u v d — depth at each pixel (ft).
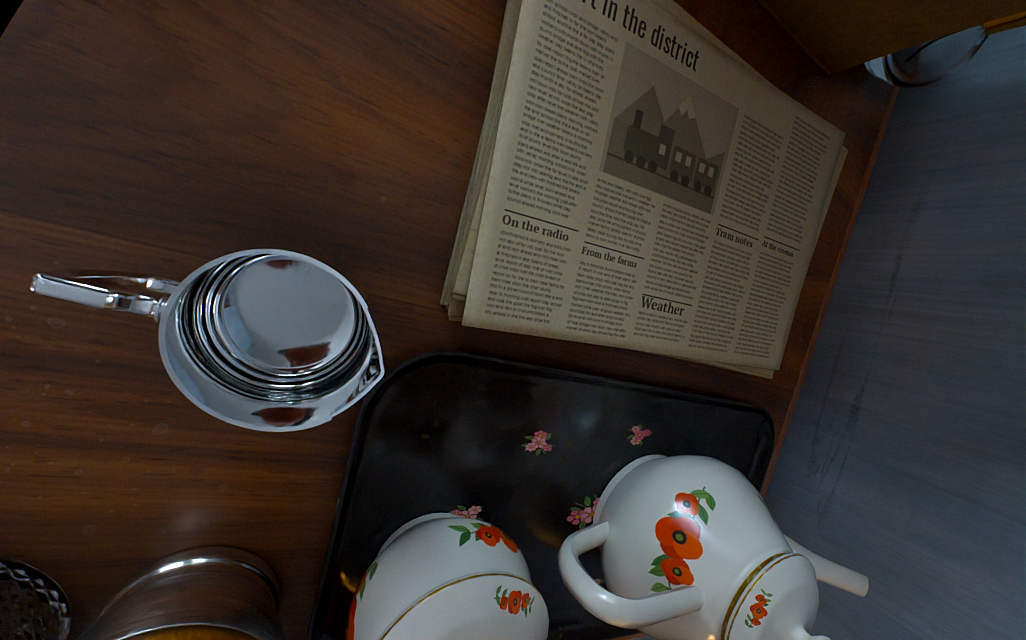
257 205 0.621
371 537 0.795
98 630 0.514
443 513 0.846
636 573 0.831
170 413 0.624
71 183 0.530
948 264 1.186
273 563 0.733
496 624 0.614
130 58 0.531
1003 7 0.802
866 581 0.983
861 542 1.236
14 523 0.568
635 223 0.854
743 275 1.031
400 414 0.773
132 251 0.569
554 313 0.810
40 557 0.588
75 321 0.557
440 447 0.822
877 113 1.260
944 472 1.111
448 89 0.708
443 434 0.820
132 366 0.593
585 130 0.763
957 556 1.060
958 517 1.072
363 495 0.772
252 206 0.619
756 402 1.272
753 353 1.110
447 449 0.830
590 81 0.748
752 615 0.716
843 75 1.156
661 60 0.805
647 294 0.905
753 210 1.002
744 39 0.973
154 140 0.557
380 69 0.657
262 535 0.716
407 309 0.751
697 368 1.122
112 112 0.534
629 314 0.893
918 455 1.163
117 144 0.542
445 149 0.725
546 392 0.908
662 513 0.842
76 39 0.506
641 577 0.824
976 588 1.021
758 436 1.281
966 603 1.030
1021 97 1.118
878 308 1.313
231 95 0.583
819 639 0.703
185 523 0.661
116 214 0.554
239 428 0.668
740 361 1.092
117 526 0.622
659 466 0.949
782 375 1.306
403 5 0.654
